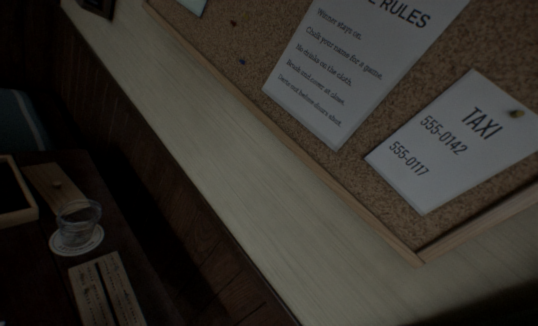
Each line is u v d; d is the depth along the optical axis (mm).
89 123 913
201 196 539
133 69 643
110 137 812
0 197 407
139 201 755
